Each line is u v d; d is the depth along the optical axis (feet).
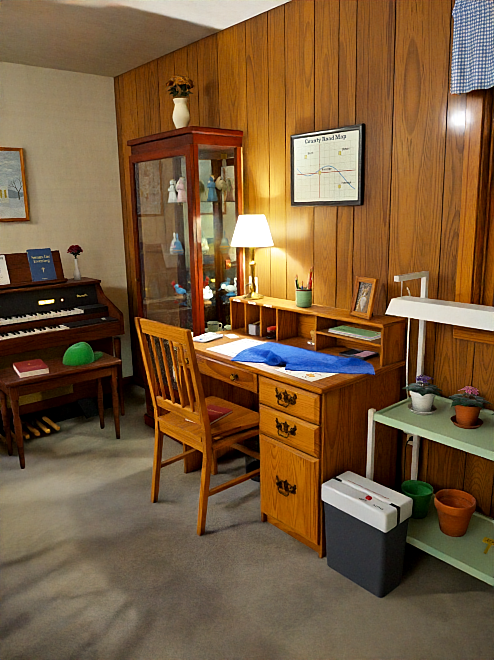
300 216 9.106
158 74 11.656
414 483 7.451
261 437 7.721
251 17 9.234
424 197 7.288
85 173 13.086
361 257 8.265
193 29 9.805
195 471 9.759
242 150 9.961
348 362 7.454
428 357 7.637
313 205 8.762
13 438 10.815
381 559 6.292
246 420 8.268
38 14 8.804
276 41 8.883
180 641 5.858
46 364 10.611
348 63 7.872
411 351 7.840
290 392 7.080
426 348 7.639
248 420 8.267
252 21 9.231
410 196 7.450
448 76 6.758
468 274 6.927
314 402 6.766
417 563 7.074
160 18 9.189
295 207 9.162
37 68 11.967
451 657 5.545
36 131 12.176
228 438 7.941
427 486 7.350
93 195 13.308
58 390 11.943
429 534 6.837
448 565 7.012
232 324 9.899
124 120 13.070
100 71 12.574
